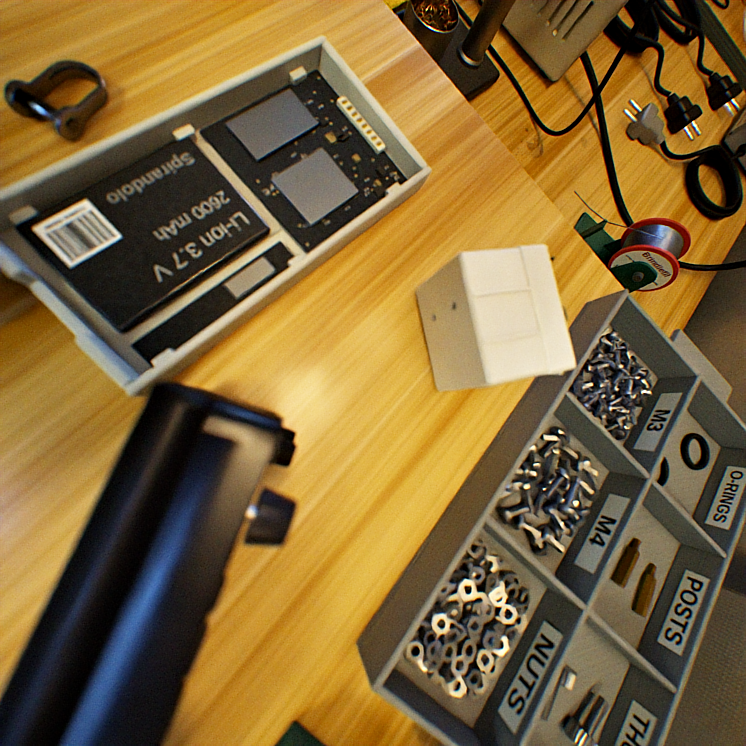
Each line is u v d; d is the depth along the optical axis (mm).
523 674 148
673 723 200
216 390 139
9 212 118
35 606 114
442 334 152
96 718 70
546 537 164
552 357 135
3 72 132
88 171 126
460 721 145
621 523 163
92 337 117
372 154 168
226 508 82
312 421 149
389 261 171
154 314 133
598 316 183
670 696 158
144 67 148
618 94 414
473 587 146
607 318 175
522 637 160
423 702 134
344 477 150
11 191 114
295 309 153
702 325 420
